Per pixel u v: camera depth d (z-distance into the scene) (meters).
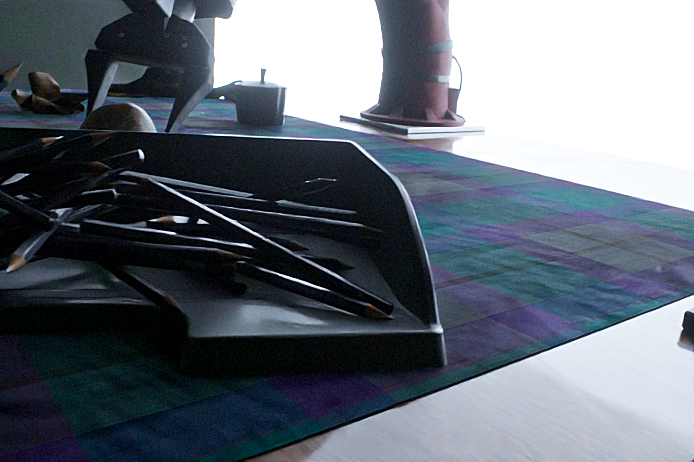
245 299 0.361
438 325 0.326
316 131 1.114
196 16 0.755
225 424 0.259
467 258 0.489
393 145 1.018
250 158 0.529
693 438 0.272
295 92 4.370
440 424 0.271
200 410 0.267
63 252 0.368
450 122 1.234
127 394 0.275
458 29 3.202
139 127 0.628
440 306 0.394
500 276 0.454
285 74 4.438
